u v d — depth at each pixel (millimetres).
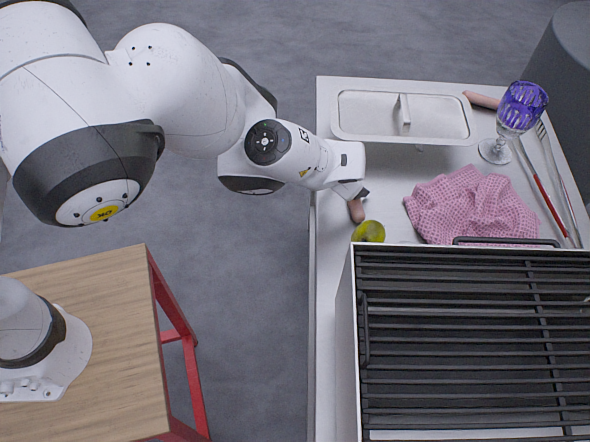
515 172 957
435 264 588
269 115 707
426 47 2365
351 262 556
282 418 1327
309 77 2192
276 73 2211
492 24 2525
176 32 372
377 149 980
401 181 933
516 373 534
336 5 2564
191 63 371
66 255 1617
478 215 861
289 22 2462
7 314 555
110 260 885
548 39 1186
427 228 836
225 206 1758
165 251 1640
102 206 323
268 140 614
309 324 1290
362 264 568
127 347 790
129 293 848
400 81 1111
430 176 943
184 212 1737
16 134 295
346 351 562
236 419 1326
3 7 313
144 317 822
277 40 2364
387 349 543
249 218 1730
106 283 857
